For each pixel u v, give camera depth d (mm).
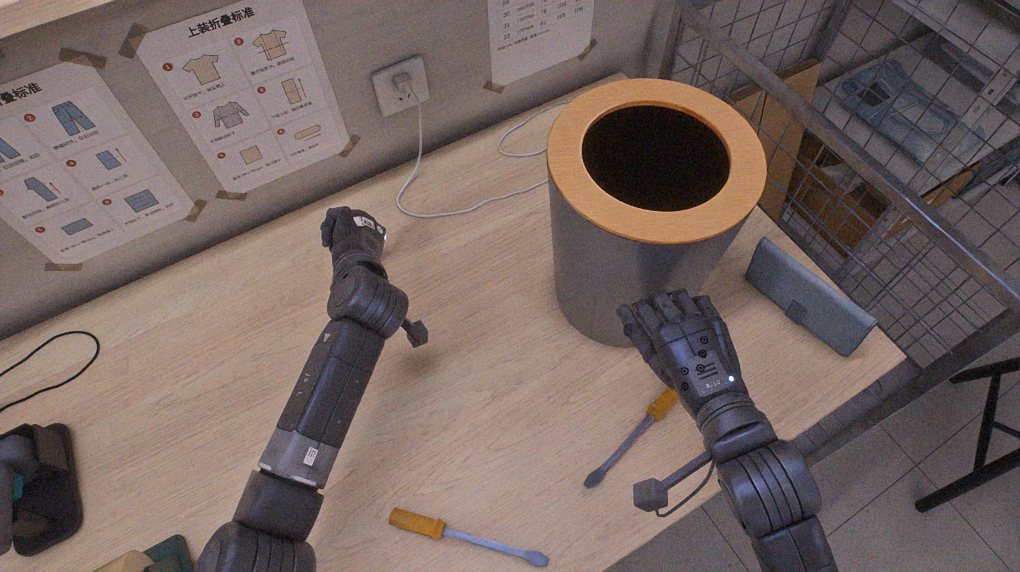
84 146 762
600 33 1118
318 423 616
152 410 838
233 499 777
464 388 859
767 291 926
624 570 1552
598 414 840
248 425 829
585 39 1108
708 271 733
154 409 839
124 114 760
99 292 949
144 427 826
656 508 554
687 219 634
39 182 764
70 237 848
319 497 605
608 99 727
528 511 773
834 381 865
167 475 792
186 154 852
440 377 867
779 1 1343
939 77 1755
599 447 816
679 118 785
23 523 692
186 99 790
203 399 848
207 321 912
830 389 859
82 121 737
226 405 843
